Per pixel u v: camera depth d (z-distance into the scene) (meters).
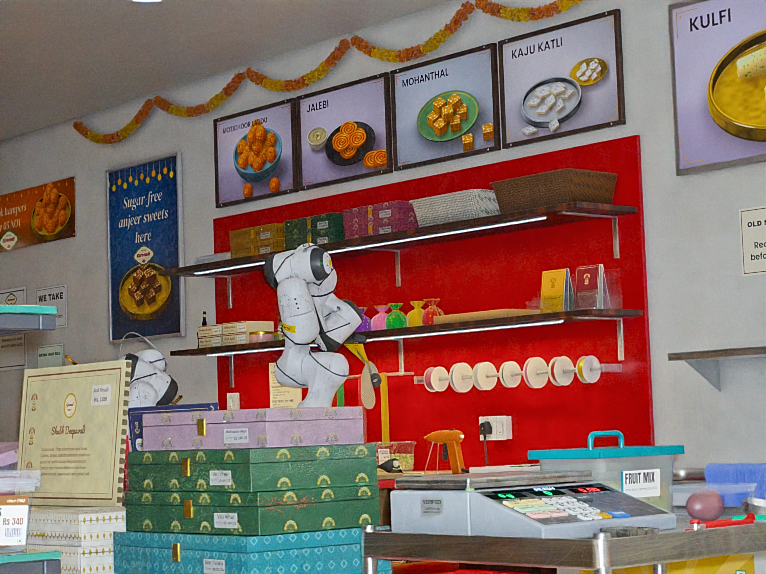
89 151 8.152
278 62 7.037
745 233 5.214
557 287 5.589
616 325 5.576
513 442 5.918
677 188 5.422
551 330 5.796
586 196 5.452
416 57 6.339
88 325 8.112
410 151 6.379
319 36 6.740
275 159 7.012
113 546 3.152
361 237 6.110
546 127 5.849
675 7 5.424
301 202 6.864
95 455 3.711
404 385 6.358
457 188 6.171
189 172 7.506
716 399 5.281
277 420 2.808
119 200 7.912
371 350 6.508
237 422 2.862
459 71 6.189
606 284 5.614
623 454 2.785
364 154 6.581
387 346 6.438
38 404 3.940
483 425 5.943
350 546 2.841
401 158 6.416
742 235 5.222
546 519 2.430
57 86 7.520
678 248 5.412
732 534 2.461
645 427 5.470
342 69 6.719
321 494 2.833
